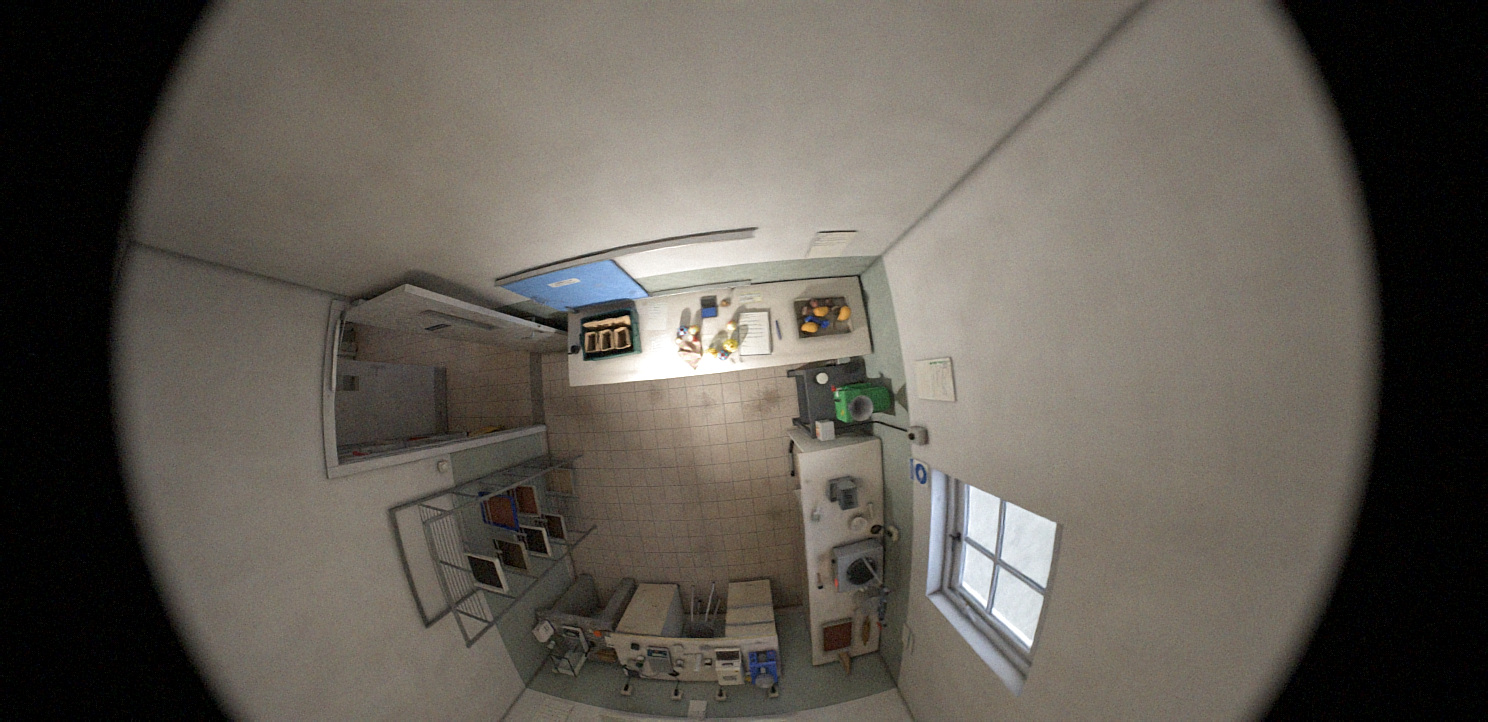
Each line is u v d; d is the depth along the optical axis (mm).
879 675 1286
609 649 1563
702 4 284
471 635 939
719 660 1427
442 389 2574
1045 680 302
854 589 1507
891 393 1637
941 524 1154
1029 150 485
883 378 1735
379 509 735
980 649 634
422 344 2715
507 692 907
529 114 414
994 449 793
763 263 1562
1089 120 286
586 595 2162
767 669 1373
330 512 464
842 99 515
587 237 1003
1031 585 576
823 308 1807
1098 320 400
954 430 1040
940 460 1136
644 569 2413
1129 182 252
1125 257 307
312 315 522
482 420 2598
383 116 229
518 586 1564
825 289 1884
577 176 662
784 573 2424
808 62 417
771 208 1012
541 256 1053
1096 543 338
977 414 896
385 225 493
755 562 2443
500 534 1483
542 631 1445
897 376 1550
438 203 536
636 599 2028
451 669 669
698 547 2463
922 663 959
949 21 273
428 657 589
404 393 1987
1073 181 389
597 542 2445
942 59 361
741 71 437
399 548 757
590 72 370
